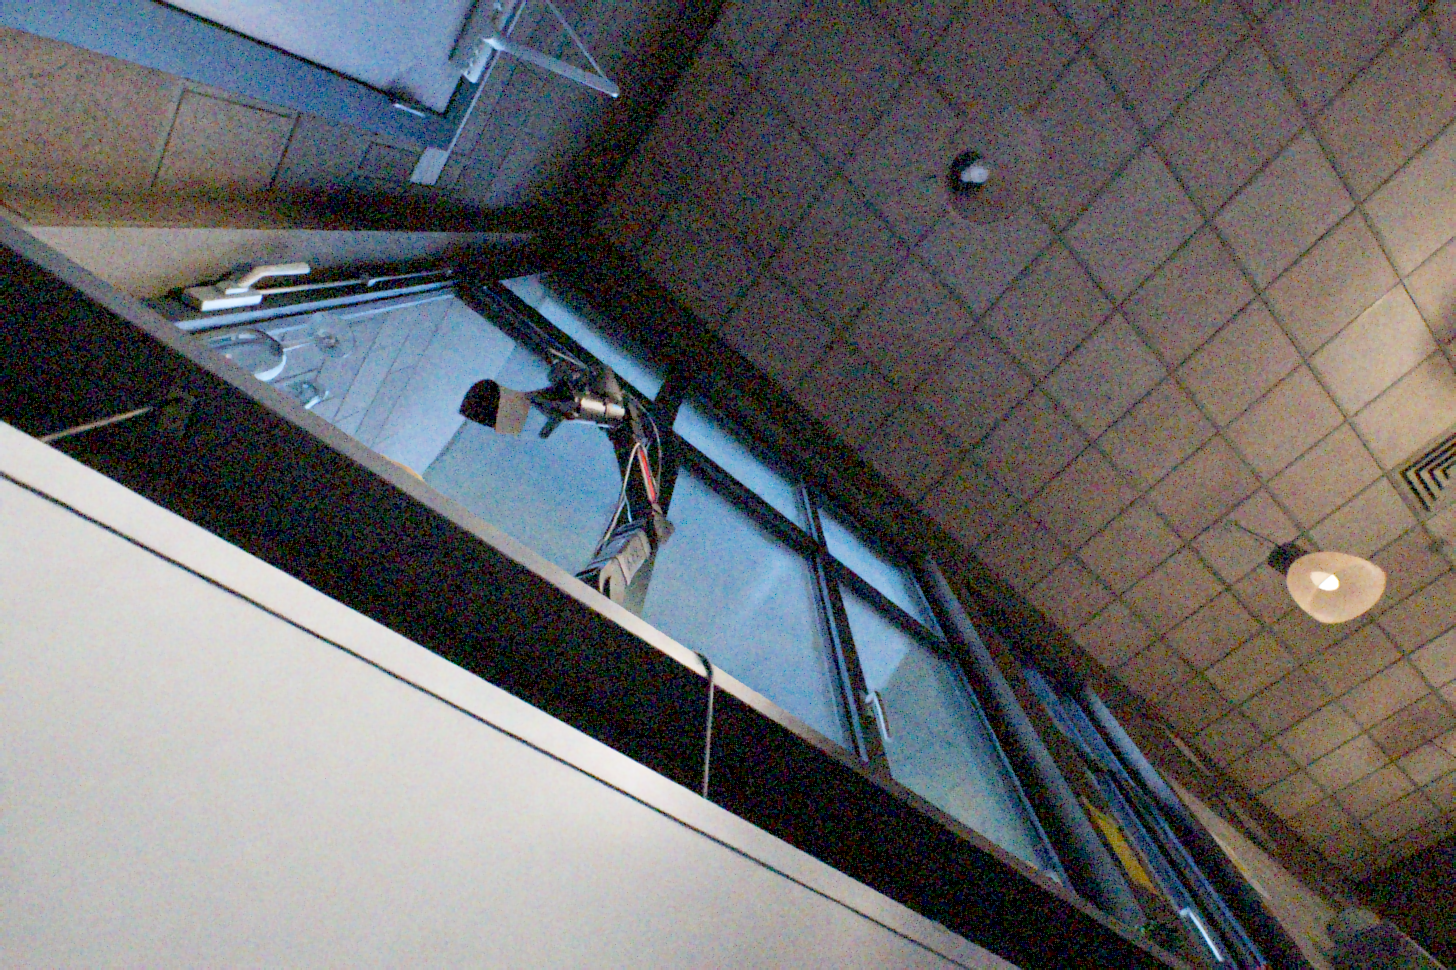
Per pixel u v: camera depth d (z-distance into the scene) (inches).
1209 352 127.73
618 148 99.71
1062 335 125.33
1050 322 124.04
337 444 19.36
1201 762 166.75
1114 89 105.54
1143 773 108.46
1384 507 146.54
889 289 120.24
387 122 41.13
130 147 27.48
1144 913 51.93
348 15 32.81
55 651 9.30
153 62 25.12
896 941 17.69
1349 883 209.62
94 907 7.71
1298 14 101.55
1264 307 123.70
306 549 20.77
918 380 128.91
